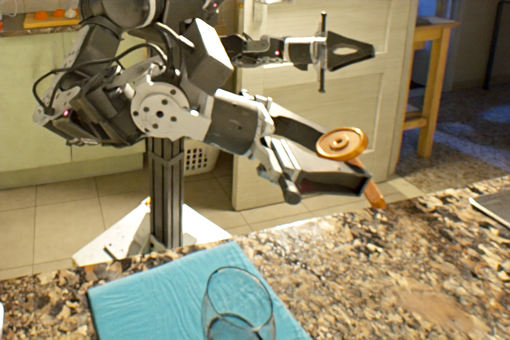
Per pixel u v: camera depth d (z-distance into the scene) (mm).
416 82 2745
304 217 1510
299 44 720
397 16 1522
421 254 398
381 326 326
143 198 1681
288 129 369
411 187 1643
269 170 282
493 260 384
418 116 1874
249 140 314
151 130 323
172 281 382
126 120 385
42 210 1630
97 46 549
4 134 1668
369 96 1592
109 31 582
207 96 328
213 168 1866
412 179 1696
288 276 383
